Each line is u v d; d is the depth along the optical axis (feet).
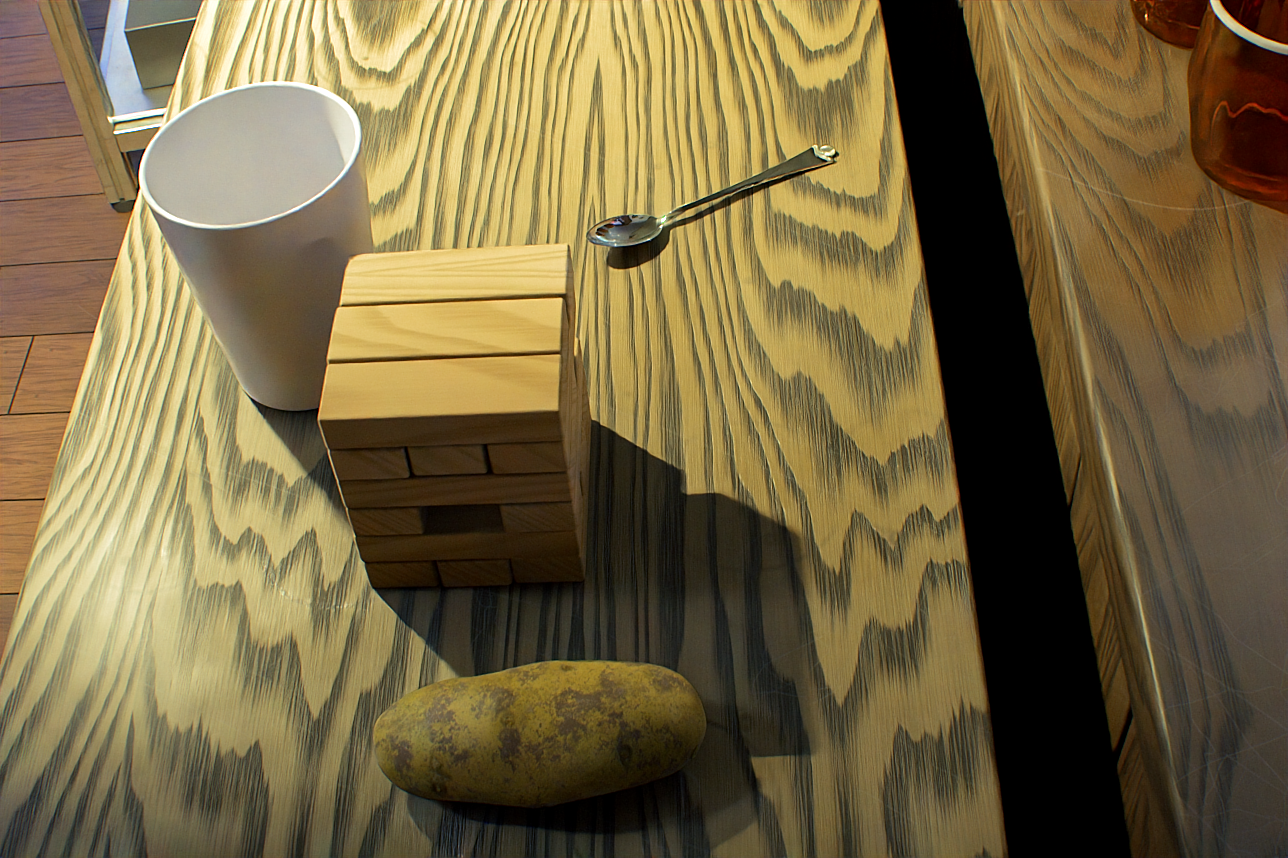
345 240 1.889
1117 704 1.868
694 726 1.660
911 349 2.080
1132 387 1.800
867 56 2.480
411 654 1.822
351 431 1.678
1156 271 1.916
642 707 1.644
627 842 1.658
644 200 2.291
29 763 1.749
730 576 1.868
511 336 1.726
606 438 2.012
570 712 1.634
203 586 1.898
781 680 1.774
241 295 1.876
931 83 3.304
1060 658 2.205
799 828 1.657
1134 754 1.793
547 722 1.630
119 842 1.681
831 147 2.335
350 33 2.599
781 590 1.851
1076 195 2.010
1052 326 2.194
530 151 2.375
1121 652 1.673
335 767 1.732
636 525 1.923
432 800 1.701
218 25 2.643
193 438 2.050
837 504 1.926
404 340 1.732
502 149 2.382
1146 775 1.571
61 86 8.102
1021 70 2.178
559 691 1.648
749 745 1.724
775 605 1.839
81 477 2.018
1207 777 1.482
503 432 1.679
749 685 1.773
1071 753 2.139
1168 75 2.159
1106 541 1.733
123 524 1.965
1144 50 2.197
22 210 7.474
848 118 2.385
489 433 1.680
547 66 2.506
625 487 1.961
